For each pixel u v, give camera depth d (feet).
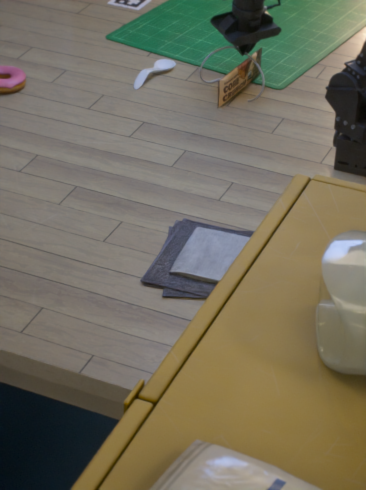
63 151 7.445
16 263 6.424
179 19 9.177
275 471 2.815
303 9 9.420
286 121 7.872
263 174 7.292
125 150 7.481
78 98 8.047
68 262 6.447
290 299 3.547
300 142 7.641
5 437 7.791
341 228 3.878
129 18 9.184
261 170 7.331
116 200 6.987
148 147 7.522
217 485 2.746
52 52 8.633
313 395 3.192
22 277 6.319
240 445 3.024
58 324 5.995
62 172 7.232
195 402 3.153
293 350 3.348
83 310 6.098
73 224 6.760
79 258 6.482
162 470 2.941
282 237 3.823
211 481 2.757
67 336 5.918
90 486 2.902
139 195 7.042
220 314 3.476
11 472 7.531
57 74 8.339
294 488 2.762
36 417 7.960
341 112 7.207
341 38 8.982
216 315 3.499
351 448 3.028
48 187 7.083
